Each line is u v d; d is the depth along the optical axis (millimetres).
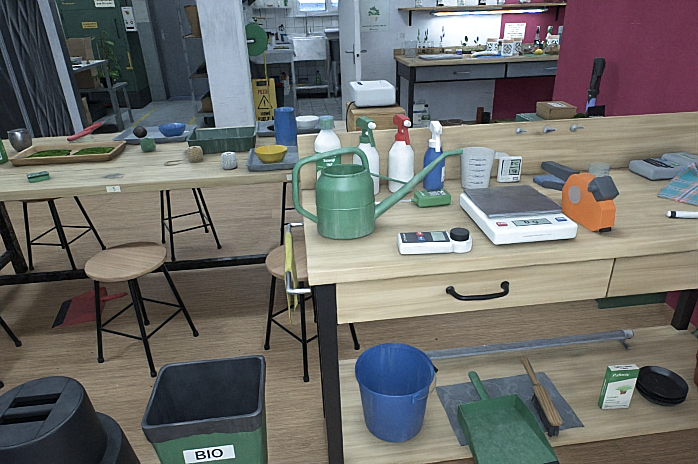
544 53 4467
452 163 1428
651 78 2330
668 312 2285
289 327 2262
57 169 2065
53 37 4282
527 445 1336
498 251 1027
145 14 7434
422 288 1065
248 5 6896
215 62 4537
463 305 1099
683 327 1778
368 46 4648
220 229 3285
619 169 1489
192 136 2293
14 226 3432
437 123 1306
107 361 2079
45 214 3620
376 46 4657
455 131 1386
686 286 1159
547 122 1410
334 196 1054
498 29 4732
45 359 2103
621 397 1434
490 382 1563
